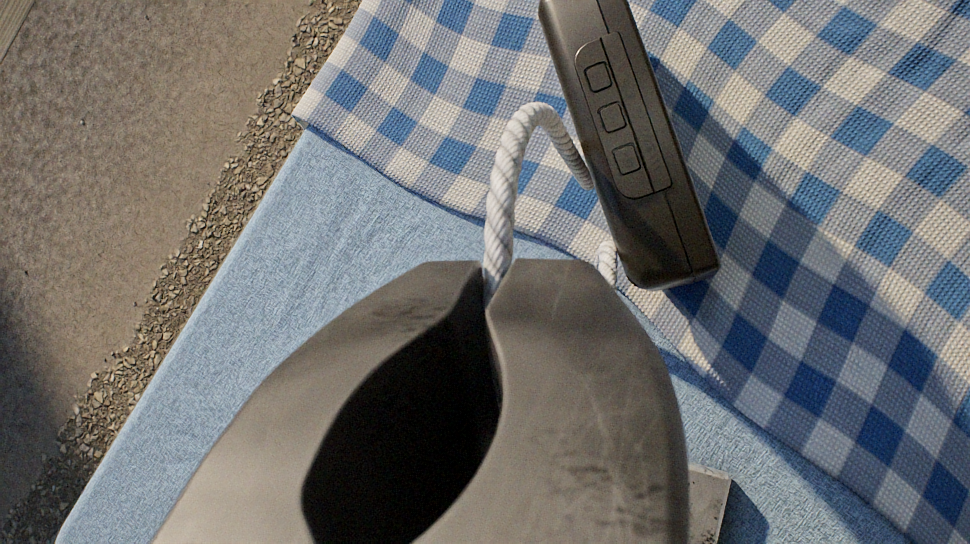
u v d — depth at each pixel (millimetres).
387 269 325
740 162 284
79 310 1472
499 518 81
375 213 329
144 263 1434
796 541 271
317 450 95
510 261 147
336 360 112
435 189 320
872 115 272
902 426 262
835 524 268
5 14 1583
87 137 1495
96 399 1446
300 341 335
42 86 1538
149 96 1457
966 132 263
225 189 1392
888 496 262
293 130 1357
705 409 283
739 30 288
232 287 348
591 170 235
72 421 1459
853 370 268
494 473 87
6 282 1532
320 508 95
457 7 323
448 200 317
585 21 235
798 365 274
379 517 115
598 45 231
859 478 265
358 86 331
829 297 272
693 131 290
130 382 1426
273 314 340
